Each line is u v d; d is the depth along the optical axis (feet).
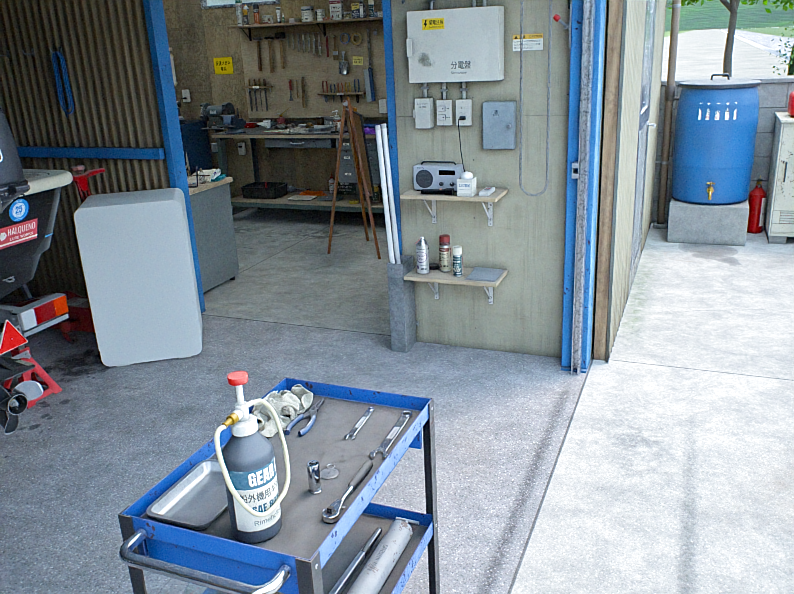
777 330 13.102
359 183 19.414
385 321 14.423
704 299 14.760
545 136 11.328
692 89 17.803
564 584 7.312
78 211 11.938
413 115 11.832
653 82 16.866
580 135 10.571
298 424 5.536
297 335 13.939
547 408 10.765
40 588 7.610
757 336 12.891
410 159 12.290
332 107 22.880
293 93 23.234
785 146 17.412
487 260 12.346
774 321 13.503
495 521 8.313
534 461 9.444
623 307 14.229
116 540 8.305
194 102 24.906
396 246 12.703
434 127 11.955
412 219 12.628
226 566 4.310
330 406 5.788
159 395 11.771
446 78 11.278
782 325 13.307
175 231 12.404
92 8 13.738
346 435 5.319
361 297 15.851
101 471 9.699
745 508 8.326
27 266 10.821
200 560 4.381
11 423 8.899
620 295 13.208
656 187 20.452
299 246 20.128
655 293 15.229
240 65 23.792
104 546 8.213
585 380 11.574
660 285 15.689
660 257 17.608
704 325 13.477
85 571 7.829
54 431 10.798
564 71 10.919
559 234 11.736
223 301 16.024
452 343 13.107
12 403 8.852
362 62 22.038
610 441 9.819
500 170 11.767
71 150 14.838
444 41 11.109
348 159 21.093
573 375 11.762
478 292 12.596
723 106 17.388
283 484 4.786
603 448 9.662
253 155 24.485
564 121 11.149
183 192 14.507
